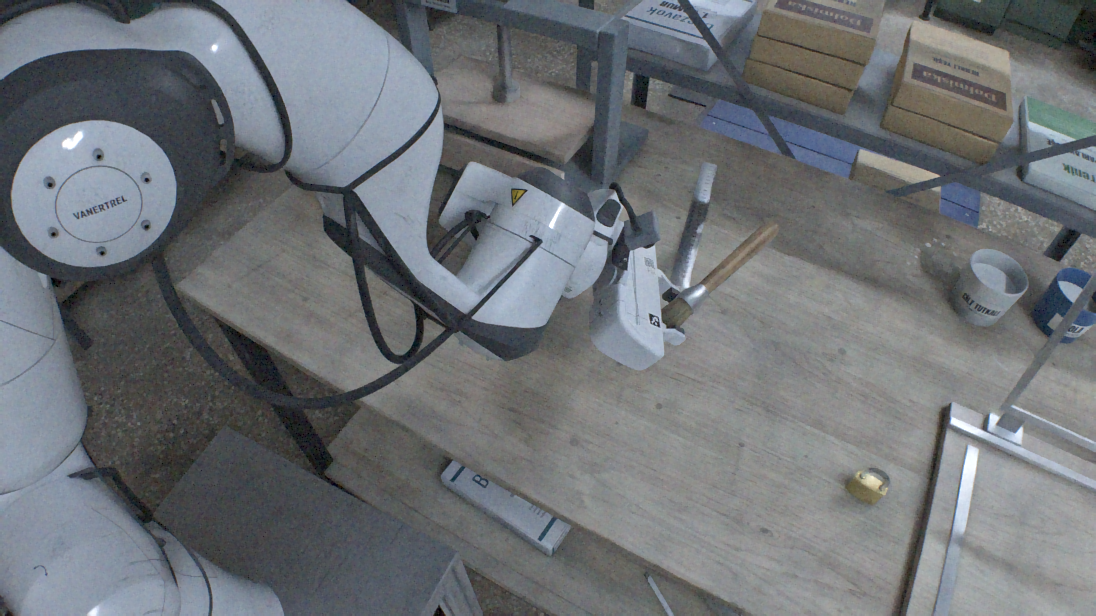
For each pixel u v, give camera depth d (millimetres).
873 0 1145
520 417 803
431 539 755
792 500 728
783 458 763
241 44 295
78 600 344
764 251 989
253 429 1783
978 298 860
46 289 318
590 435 786
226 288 942
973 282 859
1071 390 815
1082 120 1131
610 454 770
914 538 691
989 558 653
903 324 895
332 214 423
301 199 1071
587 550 1336
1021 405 802
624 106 1244
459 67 1106
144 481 1667
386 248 413
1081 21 3348
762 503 726
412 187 412
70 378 348
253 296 931
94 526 384
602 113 939
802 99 1174
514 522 1324
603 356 862
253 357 1091
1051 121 1121
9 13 257
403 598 709
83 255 243
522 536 1337
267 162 2578
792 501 727
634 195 1072
